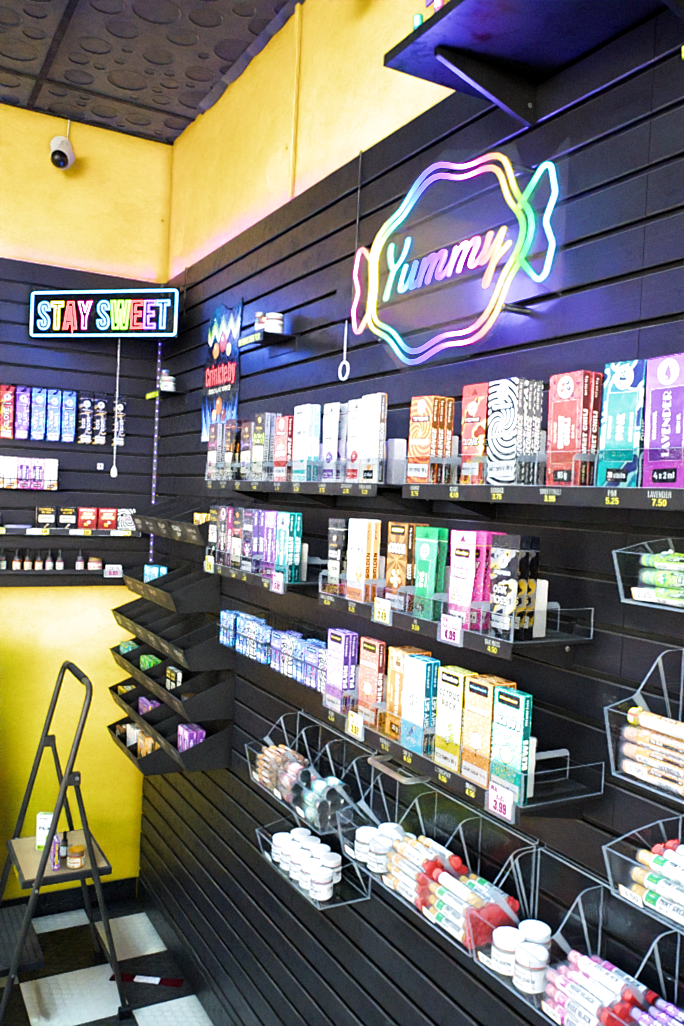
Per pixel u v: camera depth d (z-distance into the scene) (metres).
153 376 3.366
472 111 1.616
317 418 1.844
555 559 1.383
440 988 1.649
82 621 3.292
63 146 3.080
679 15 1.135
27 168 3.125
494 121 1.557
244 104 2.709
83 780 3.320
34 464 3.066
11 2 2.432
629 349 1.260
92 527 3.212
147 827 3.338
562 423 1.170
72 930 3.168
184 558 3.056
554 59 1.380
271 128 2.513
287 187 2.366
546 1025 1.370
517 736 1.208
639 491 1.022
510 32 1.307
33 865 2.620
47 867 2.611
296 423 1.877
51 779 3.261
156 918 3.189
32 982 2.828
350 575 1.645
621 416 1.057
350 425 1.675
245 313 2.597
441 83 1.477
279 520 1.941
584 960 1.194
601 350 1.309
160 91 2.941
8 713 3.174
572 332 1.365
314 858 1.917
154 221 3.362
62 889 3.299
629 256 1.265
